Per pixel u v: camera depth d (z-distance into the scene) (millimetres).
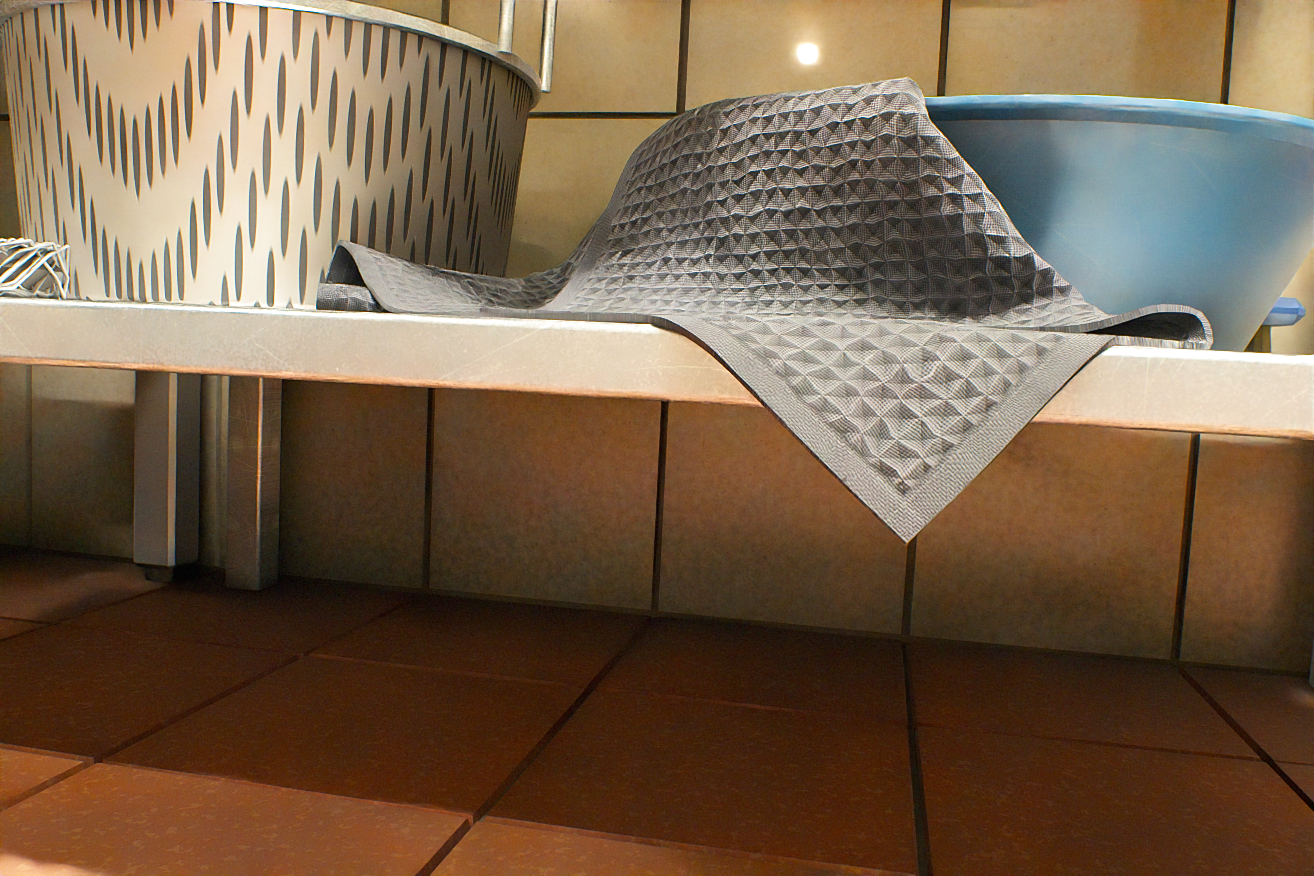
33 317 348
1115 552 804
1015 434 272
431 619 829
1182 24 768
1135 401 282
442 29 504
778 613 857
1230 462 783
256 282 487
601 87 856
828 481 842
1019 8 789
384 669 698
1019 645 822
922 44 805
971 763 582
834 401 281
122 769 516
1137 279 422
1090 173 399
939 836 490
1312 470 772
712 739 601
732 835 481
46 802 475
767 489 852
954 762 583
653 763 562
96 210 484
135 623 774
